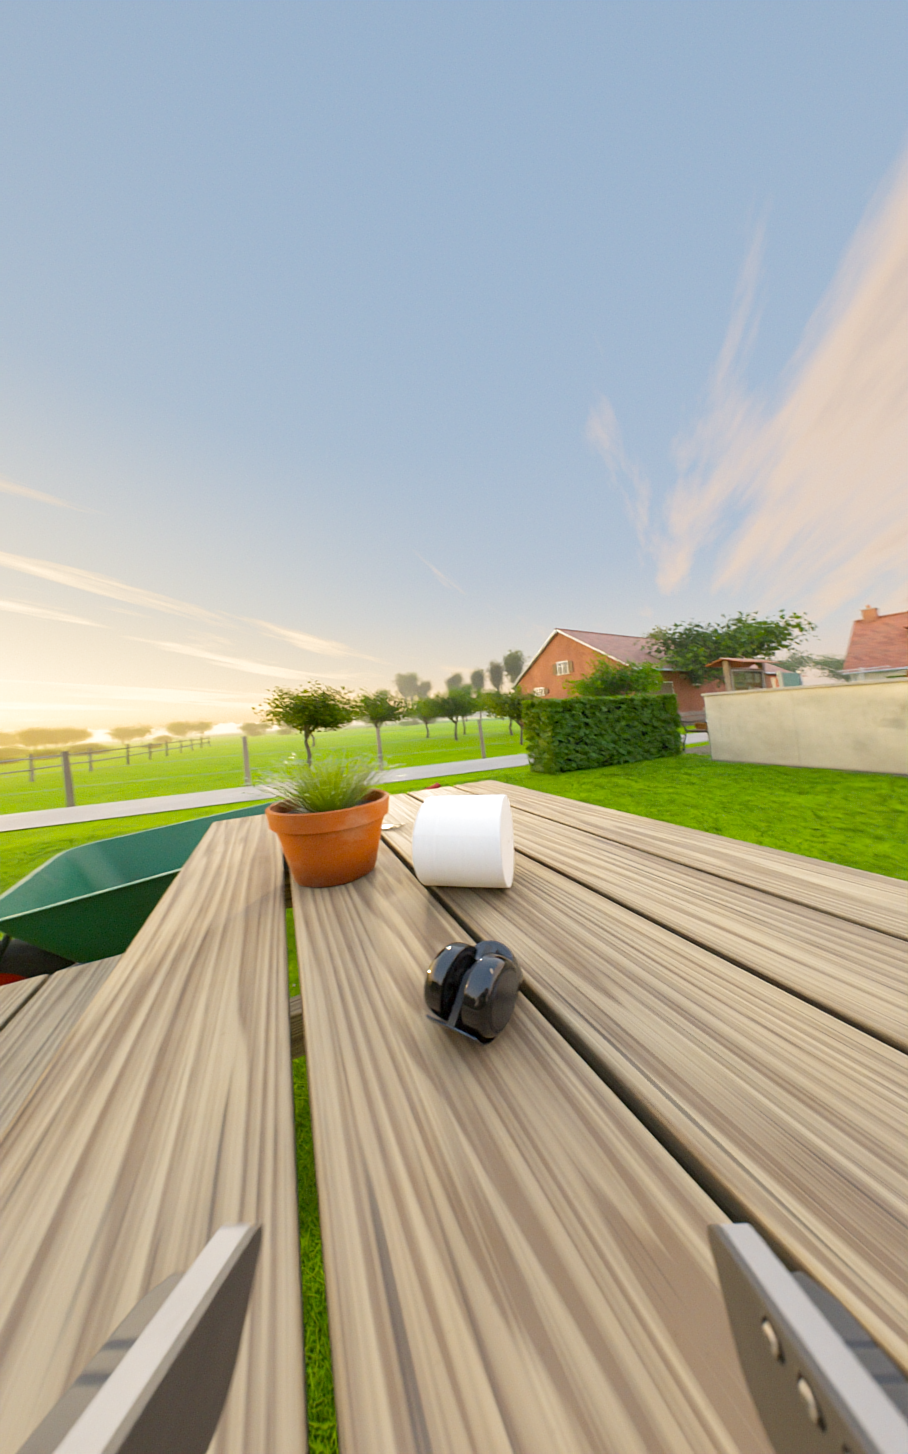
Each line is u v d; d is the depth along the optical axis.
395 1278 0.131
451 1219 0.145
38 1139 0.182
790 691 4.100
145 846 1.245
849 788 2.997
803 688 3.981
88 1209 0.154
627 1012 0.239
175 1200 0.155
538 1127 0.176
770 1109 0.178
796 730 4.076
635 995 0.253
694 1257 0.132
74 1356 0.118
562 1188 0.153
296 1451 0.100
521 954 0.303
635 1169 0.158
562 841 0.560
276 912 0.393
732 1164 0.157
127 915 0.838
